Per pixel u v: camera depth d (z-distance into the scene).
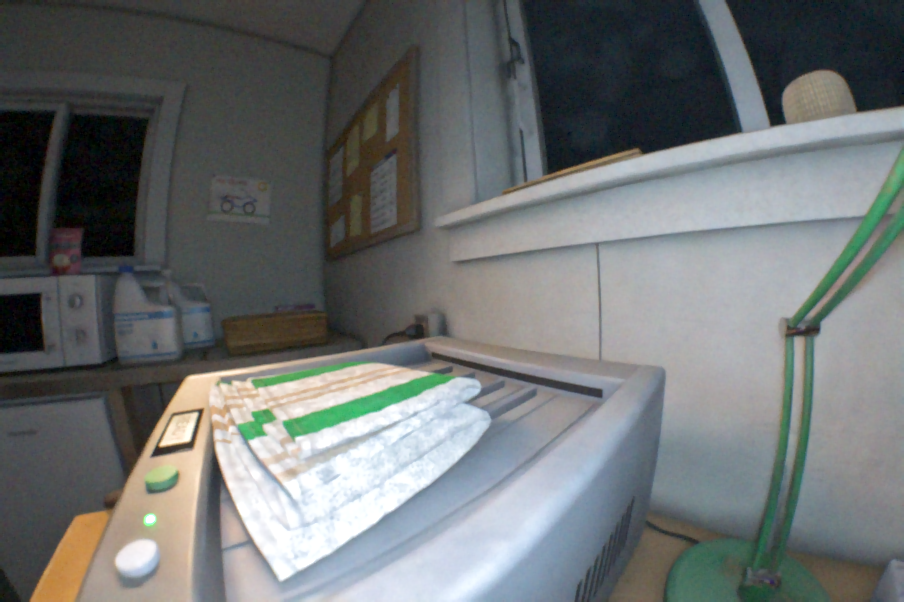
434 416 0.188
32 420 0.291
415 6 0.678
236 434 0.157
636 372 0.248
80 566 0.120
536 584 0.088
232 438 0.151
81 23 0.456
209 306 0.824
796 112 0.179
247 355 0.739
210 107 0.934
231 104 0.996
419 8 0.662
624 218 0.321
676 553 0.221
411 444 0.158
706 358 0.268
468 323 0.566
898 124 0.089
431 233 0.645
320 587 0.081
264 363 0.742
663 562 0.215
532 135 0.560
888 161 0.111
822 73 0.144
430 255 0.651
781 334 0.171
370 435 0.157
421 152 0.664
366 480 0.131
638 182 0.304
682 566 0.190
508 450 0.192
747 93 0.271
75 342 0.422
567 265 0.402
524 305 0.463
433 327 0.599
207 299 0.839
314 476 0.117
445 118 0.564
